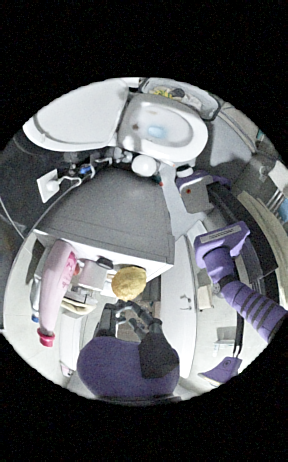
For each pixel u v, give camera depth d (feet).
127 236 1.083
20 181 0.257
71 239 0.846
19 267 0.586
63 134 0.305
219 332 1.420
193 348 1.650
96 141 0.722
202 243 1.253
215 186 1.706
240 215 1.063
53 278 0.623
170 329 3.151
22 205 0.380
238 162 1.385
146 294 7.448
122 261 1.059
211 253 1.220
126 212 1.326
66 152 0.606
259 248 0.666
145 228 1.257
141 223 1.287
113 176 1.964
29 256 0.802
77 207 1.116
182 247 4.426
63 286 0.721
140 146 1.053
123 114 0.598
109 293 1.954
